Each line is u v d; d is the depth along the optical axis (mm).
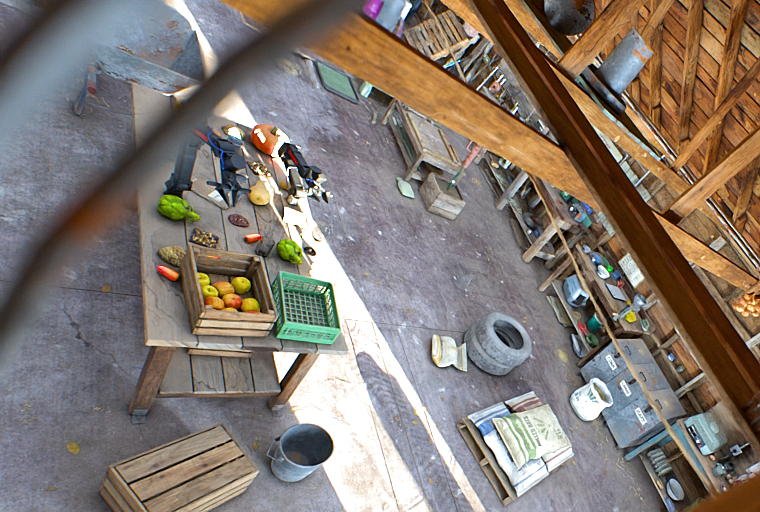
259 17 836
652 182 5936
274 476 2524
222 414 2527
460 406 3834
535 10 3351
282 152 2715
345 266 3870
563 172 1501
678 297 1278
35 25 95
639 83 5721
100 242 2617
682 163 3812
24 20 95
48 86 102
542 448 3709
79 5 96
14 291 143
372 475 2926
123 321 2460
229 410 2564
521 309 5508
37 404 2029
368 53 964
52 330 2223
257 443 2564
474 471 3525
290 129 4457
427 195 5365
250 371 2555
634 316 5475
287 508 2474
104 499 1998
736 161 2058
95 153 2916
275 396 2677
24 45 96
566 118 1698
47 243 140
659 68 5064
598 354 5346
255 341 2096
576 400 4964
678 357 5545
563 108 1851
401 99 1072
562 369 5344
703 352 1131
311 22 139
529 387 4677
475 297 4967
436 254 4935
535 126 7055
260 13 832
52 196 2585
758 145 2030
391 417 3289
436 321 4272
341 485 2751
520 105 7445
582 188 1606
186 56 3314
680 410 5104
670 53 4746
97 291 2460
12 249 2306
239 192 2028
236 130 2769
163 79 3046
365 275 3974
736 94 3369
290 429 2499
